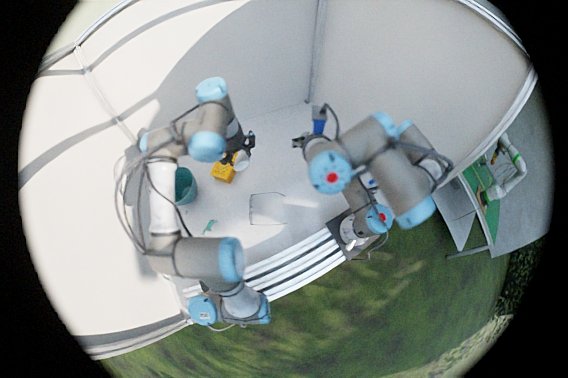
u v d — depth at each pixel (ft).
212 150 0.702
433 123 1.204
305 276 1.558
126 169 0.436
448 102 0.907
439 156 0.483
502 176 2.182
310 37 2.076
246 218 2.047
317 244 1.879
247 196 2.216
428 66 0.918
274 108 3.191
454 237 3.250
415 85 1.206
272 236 1.931
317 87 3.006
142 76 1.263
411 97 1.340
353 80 2.073
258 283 1.519
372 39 1.340
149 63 1.198
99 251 0.580
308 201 2.193
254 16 1.437
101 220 0.777
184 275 0.551
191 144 0.670
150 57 1.142
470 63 0.430
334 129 2.967
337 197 2.226
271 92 2.809
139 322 0.519
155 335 0.532
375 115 0.669
